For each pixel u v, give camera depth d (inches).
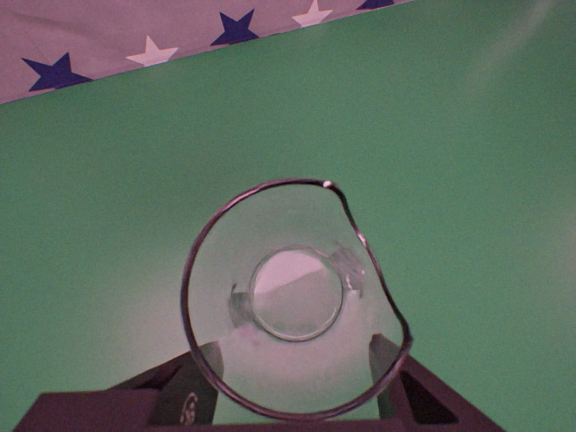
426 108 17.75
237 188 15.12
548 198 16.10
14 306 12.53
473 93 18.42
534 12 21.62
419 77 18.60
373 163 16.16
